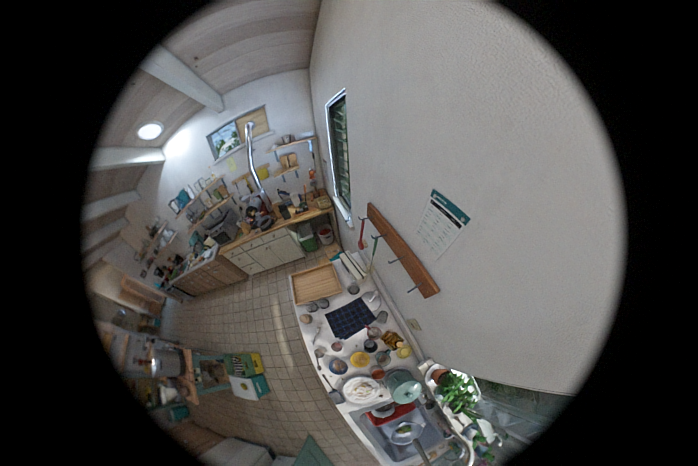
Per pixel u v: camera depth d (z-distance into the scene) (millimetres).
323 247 2135
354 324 625
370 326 615
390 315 653
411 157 223
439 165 168
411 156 221
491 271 114
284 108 697
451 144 121
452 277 214
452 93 54
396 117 188
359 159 458
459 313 190
